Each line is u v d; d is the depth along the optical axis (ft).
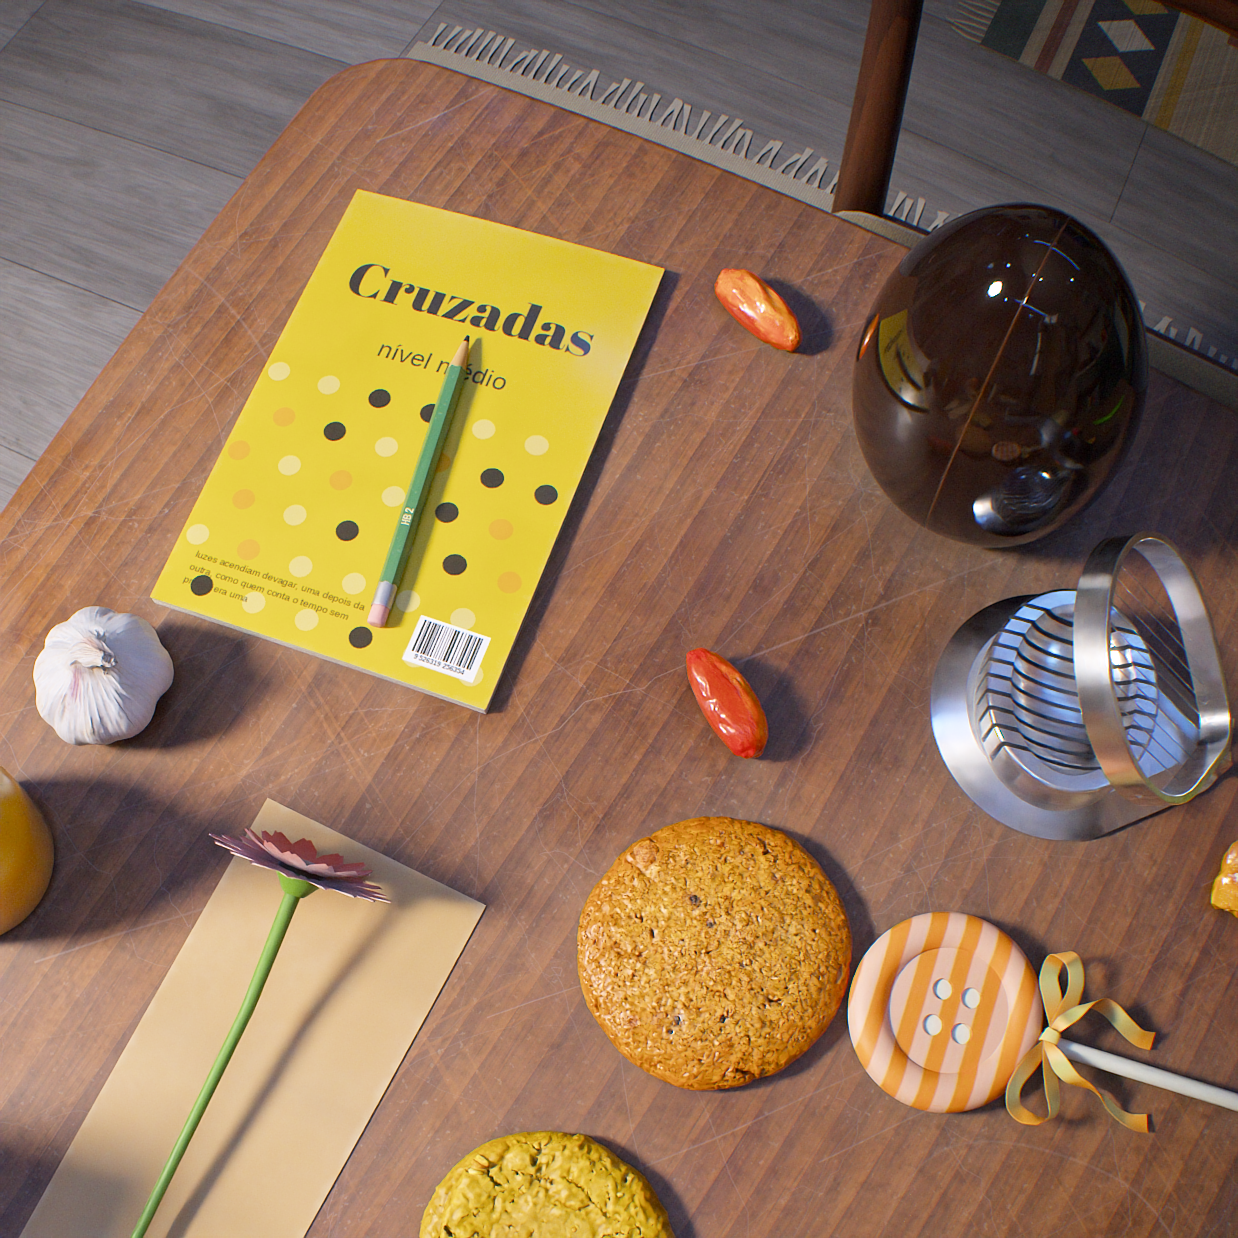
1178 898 1.711
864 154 2.971
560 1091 1.765
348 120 2.178
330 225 2.127
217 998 1.848
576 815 1.848
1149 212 4.650
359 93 2.191
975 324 1.490
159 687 1.892
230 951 1.861
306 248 2.121
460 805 1.872
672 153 2.086
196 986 1.856
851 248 2.005
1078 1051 1.653
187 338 2.107
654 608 1.903
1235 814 1.725
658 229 2.053
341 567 1.956
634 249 2.049
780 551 1.900
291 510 1.987
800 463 1.929
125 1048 1.848
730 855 1.765
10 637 2.019
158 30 5.423
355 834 1.881
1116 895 1.725
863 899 1.771
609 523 1.942
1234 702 1.761
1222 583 1.804
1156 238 4.620
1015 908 1.740
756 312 1.944
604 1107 1.752
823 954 1.721
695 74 5.030
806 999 1.710
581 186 2.089
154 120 5.289
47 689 1.862
